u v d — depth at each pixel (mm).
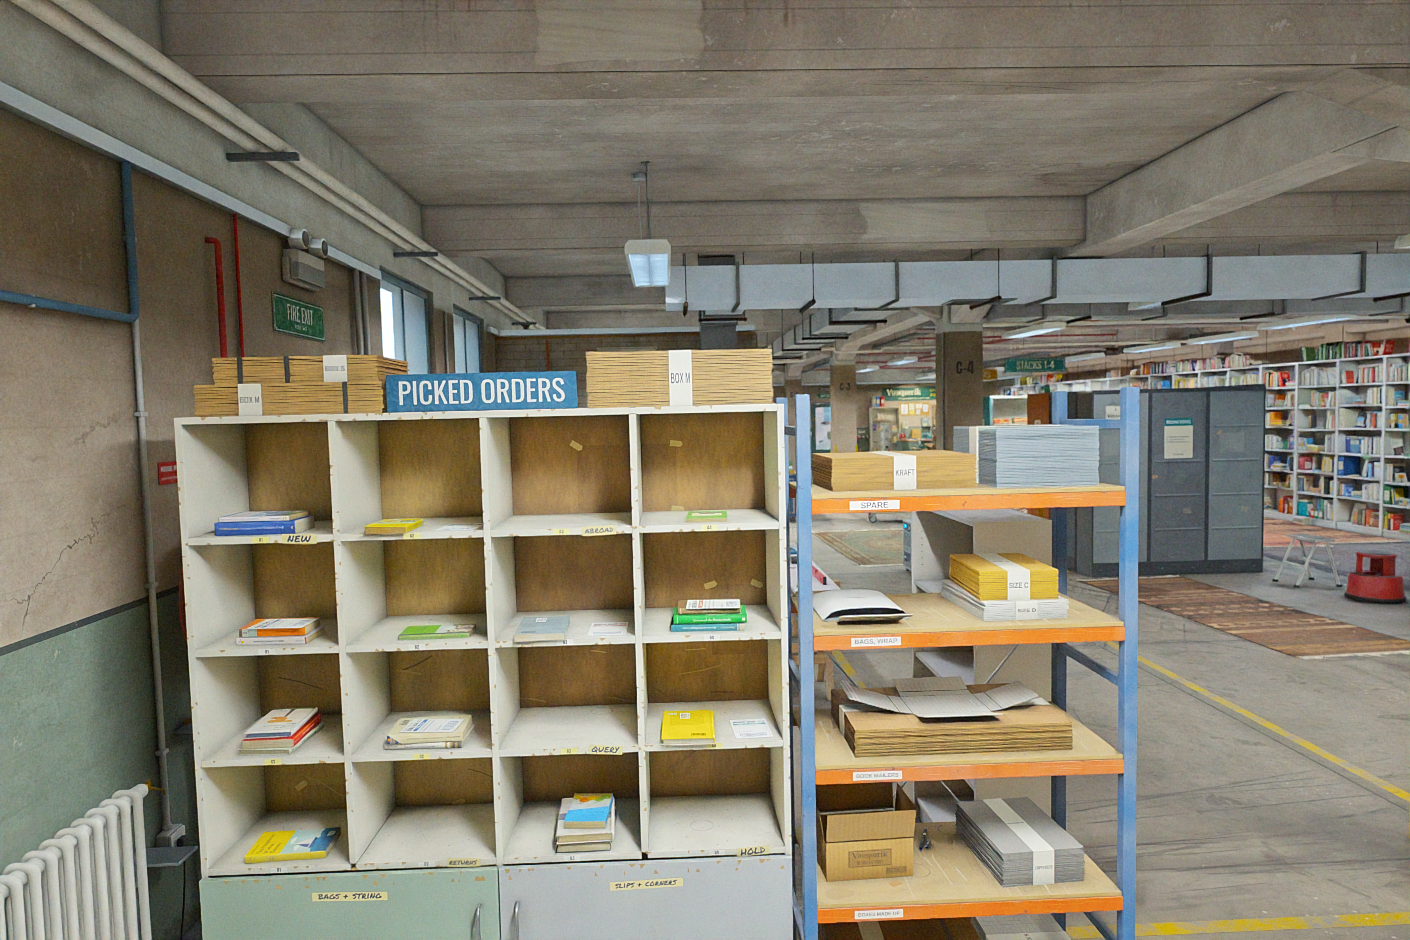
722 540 2723
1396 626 7015
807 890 2348
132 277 2718
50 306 2346
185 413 3090
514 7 3037
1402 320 11846
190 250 3150
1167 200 5323
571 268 8934
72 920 2272
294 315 4005
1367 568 9421
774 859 2412
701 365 2351
